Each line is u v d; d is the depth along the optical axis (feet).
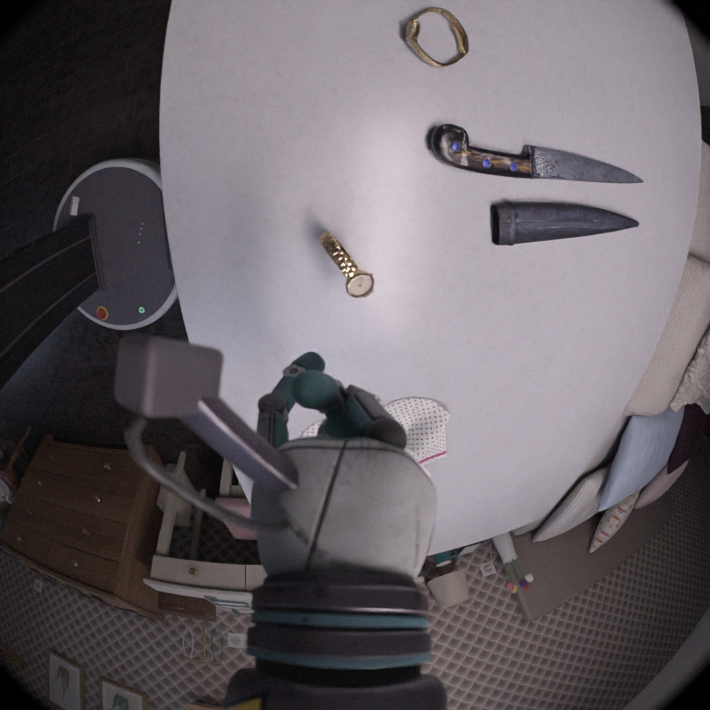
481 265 1.025
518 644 2.862
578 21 0.414
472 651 2.939
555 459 1.997
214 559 4.245
